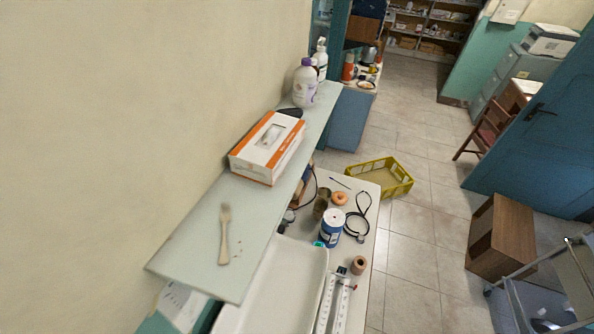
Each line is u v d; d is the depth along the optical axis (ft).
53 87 0.856
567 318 5.124
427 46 17.483
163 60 1.250
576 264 3.944
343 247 3.815
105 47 0.977
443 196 8.359
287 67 3.051
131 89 1.126
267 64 2.462
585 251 4.158
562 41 9.112
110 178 1.149
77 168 1.000
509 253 5.664
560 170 7.141
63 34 0.843
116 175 1.174
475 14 16.184
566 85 5.868
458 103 12.979
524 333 4.845
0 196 0.804
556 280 6.577
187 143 1.608
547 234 7.626
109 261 1.278
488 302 5.991
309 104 3.008
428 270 6.419
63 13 0.829
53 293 1.055
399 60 17.440
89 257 1.164
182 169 1.632
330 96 3.323
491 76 11.384
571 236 7.660
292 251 3.282
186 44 1.367
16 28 0.732
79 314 1.203
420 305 5.785
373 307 5.658
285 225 4.002
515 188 7.975
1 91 0.739
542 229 7.746
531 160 7.239
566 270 4.380
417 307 5.748
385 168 9.106
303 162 2.341
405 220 7.497
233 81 1.939
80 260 1.126
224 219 1.802
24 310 0.965
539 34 9.219
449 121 11.984
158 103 1.293
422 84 14.836
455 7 16.248
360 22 6.562
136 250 1.436
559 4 9.558
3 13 0.693
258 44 2.166
